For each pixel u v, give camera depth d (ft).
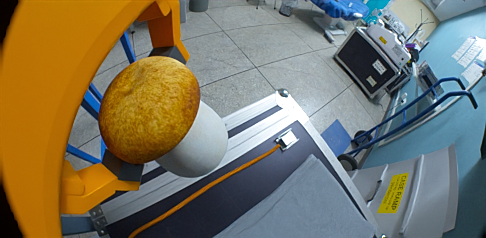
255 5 7.181
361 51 4.925
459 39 1.648
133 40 4.044
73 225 0.353
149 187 0.775
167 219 0.717
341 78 5.658
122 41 1.577
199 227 0.749
